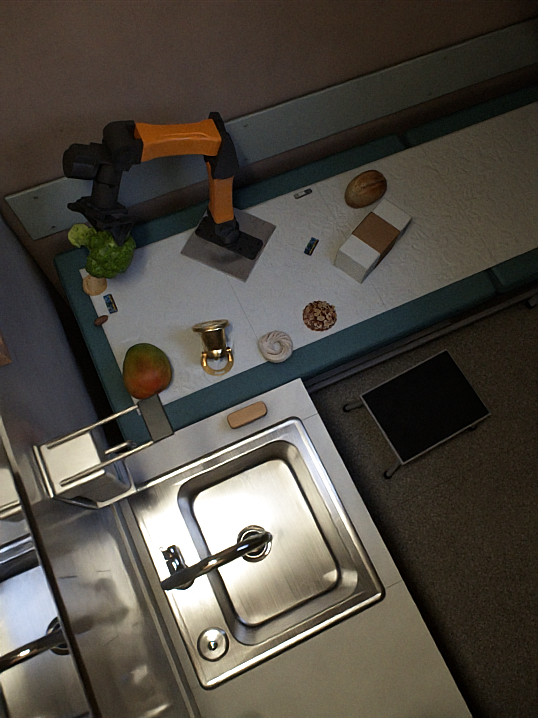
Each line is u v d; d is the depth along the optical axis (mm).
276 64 1405
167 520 1236
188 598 1189
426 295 1665
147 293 1623
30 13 1031
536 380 2349
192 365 1562
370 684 1157
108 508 1148
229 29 1251
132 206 1662
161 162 1528
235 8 1210
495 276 1705
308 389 2053
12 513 615
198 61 1293
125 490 1014
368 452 2220
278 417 1323
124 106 1317
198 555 1218
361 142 1884
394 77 1633
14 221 1503
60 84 1191
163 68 1268
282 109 1547
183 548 1220
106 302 1596
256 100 1489
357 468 2198
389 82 1644
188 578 879
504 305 2198
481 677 1989
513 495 2195
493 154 1836
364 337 1613
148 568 1206
